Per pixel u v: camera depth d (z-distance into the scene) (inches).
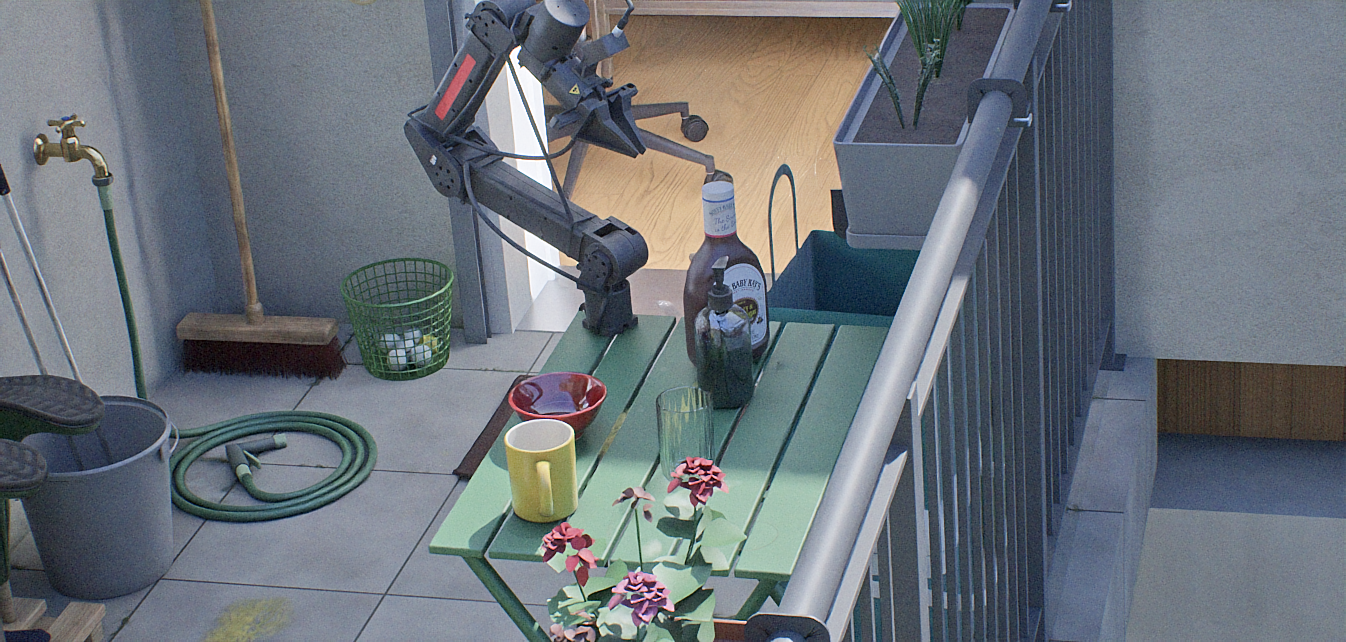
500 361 200.97
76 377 174.31
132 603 173.11
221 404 198.16
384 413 194.72
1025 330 149.26
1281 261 187.34
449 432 191.21
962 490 128.47
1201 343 191.57
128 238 195.70
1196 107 184.04
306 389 199.30
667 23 267.45
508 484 124.49
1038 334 149.18
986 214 130.17
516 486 120.62
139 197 197.19
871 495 106.17
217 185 206.64
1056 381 163.79
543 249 211.85
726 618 165.73
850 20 263.92
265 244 207.86
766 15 245.30
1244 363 199.16
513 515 121.84
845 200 136.76
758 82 250.32
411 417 193.80
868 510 105.11
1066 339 171.01
